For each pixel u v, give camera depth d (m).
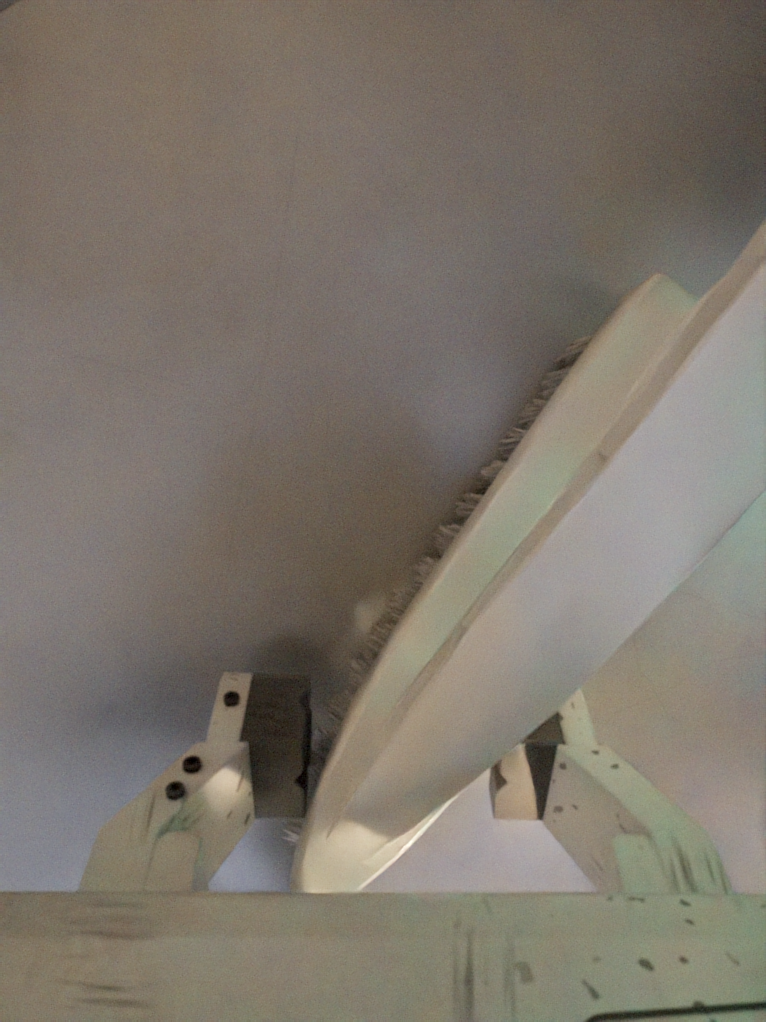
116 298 0.148
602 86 0.149
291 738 0.124
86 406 0.149
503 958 0.086
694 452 0.084
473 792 0.157
